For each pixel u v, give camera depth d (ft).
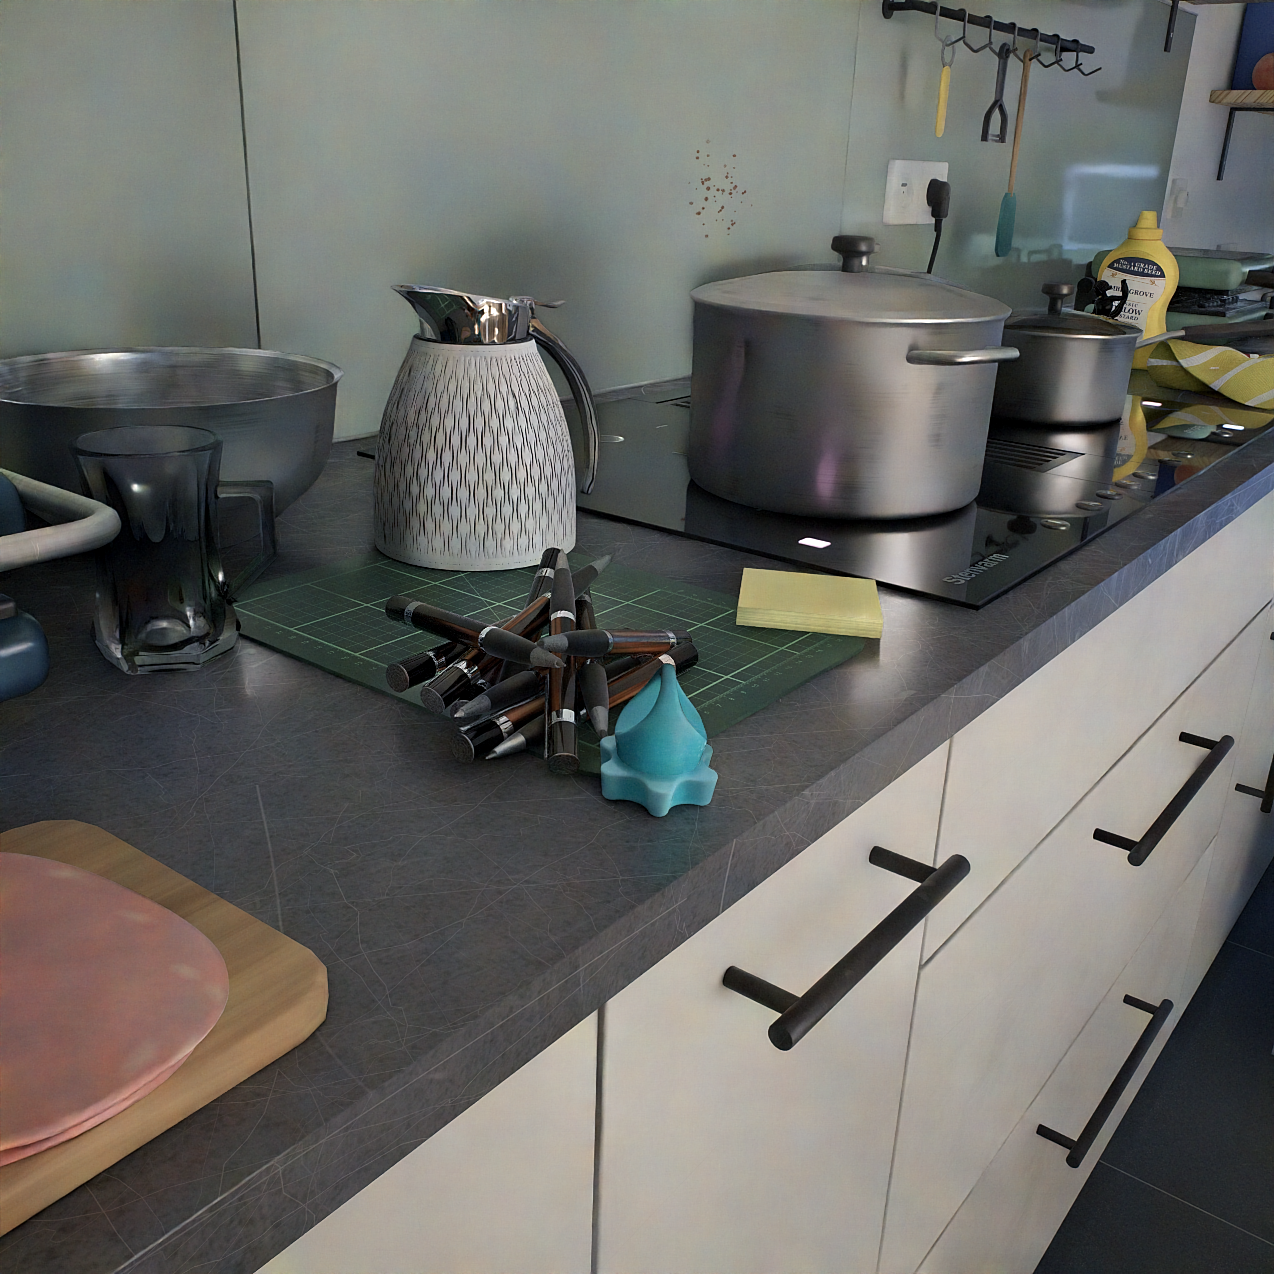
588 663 1.765
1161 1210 4.822
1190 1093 5.444
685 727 1.515
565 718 1.652
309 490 2.928
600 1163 1.575
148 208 2.819
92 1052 1.017
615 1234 1.650
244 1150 1.007
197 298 2.971
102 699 1.801
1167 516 2.996
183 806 1.522
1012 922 2.838
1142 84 7.741
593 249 4.054
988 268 6.578
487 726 1.655
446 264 3.568
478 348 2.312
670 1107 1.686
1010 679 2.184
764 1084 1.925
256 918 1.239
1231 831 5.235
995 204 6.448
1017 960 2.957
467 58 3.443
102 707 1.776
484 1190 1.373
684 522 2.742
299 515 2.728
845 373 2.660
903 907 1.868
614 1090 1.551
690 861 1.446
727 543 2.609
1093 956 3.638
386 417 2.400
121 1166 0.987
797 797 1.610
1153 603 3.154
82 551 1.517
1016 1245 3.788
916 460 2.750
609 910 1.346
